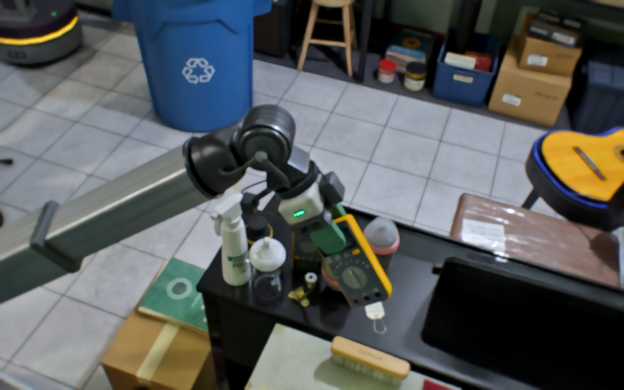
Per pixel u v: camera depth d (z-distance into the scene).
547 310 1.145
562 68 2.976
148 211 0.800
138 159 2.849
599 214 1.960
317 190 0.767
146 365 1.806
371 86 3.340
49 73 3.329
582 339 1.173
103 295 2.295
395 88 3.335
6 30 3.177
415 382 1.082
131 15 2.656
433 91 3.262
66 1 3.393
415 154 2.948
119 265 2.399
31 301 2.264
